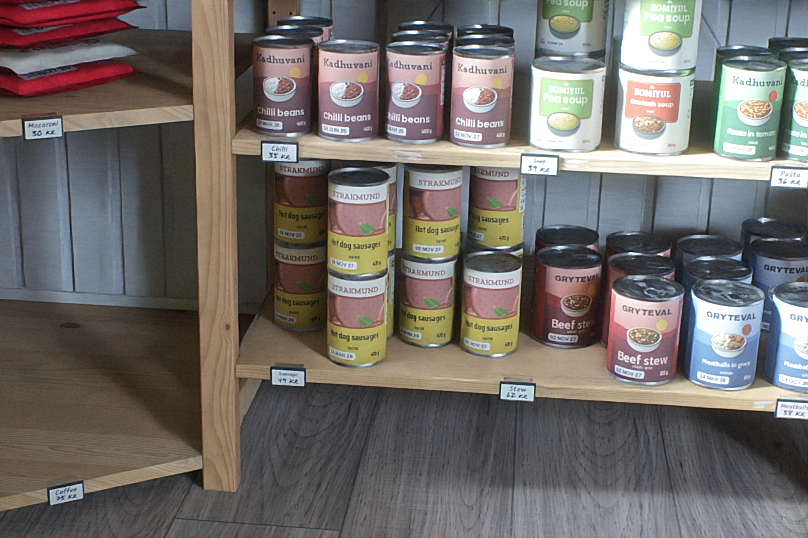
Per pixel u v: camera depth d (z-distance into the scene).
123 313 2.219
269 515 1.715
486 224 1.780
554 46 1.653
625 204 2.120
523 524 1.710
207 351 1.706
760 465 1.879
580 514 1.738
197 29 1.573
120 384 1.957
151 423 1.840
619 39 1.789
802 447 1.935
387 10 2.058
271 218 2.136
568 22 1.638
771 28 2.011
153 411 1.876
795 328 1.651
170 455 1.754
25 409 1.871
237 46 1.970
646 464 1.873
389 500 1.759
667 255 1.839
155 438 1.798
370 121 1.620
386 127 1.633
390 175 1.724
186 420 1.852
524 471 1.844
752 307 1.642
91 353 2.060
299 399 2.043
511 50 1.608
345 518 1.713
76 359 2.037
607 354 1.714
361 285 1.675
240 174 2.165
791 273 1.812
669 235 2.130
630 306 1.656
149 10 2.092
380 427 1.960
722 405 1.665
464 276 1.746
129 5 1.682
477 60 1.570
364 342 1.701
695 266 1.772
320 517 1.714
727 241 1.878
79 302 2.257
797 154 1.579
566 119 1.582
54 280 2.256
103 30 1.678
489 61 1.570
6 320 2.177
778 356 1.677
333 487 1.788
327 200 1.783
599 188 2.123
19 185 2.207
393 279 1.786
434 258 1.738
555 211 2.135
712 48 2.029
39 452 1.752
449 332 1.786
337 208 1.653
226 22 1.567
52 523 1.683
